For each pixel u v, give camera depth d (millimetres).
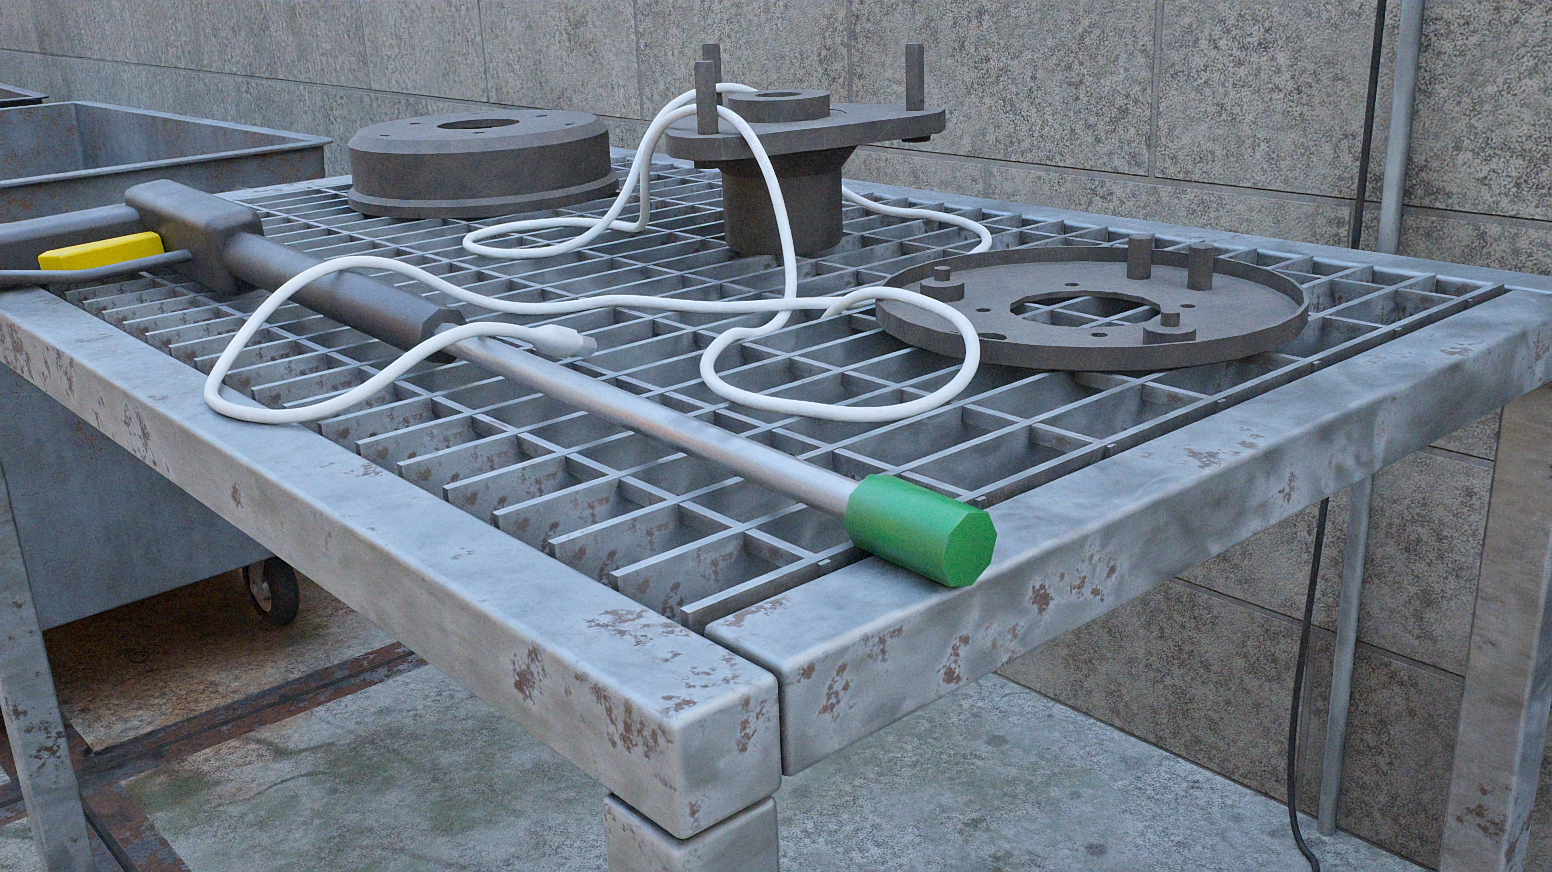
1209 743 1579
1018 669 1778
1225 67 1362
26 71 4471
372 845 1518
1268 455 509
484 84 2400
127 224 835
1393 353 606
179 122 2056
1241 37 1342
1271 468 512
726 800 361
